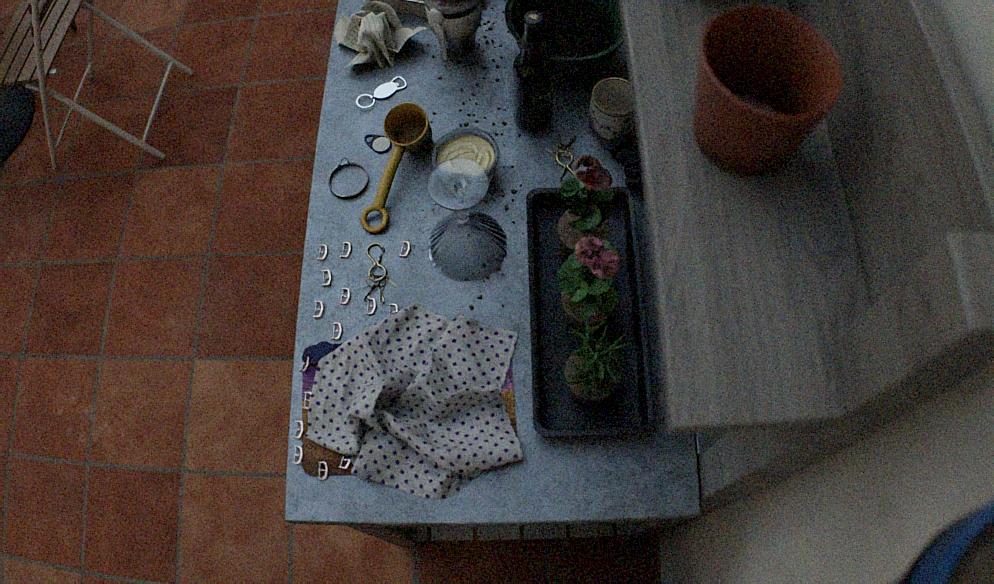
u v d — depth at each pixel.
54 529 1.709
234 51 2.335
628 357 0.995
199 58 2.331
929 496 0.498
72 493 1.753
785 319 0.529
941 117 0.410
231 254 2.031
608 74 1.189
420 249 1.067
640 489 0.928
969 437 0.446
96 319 1.957
